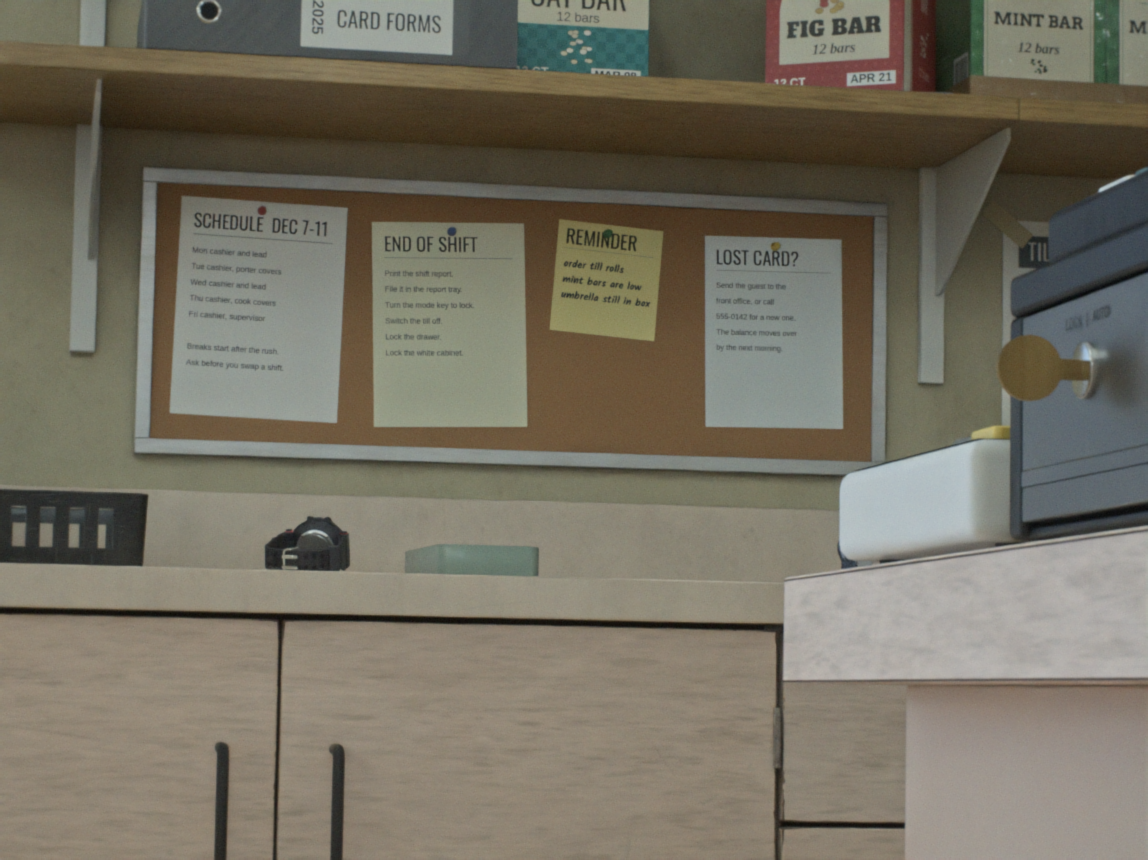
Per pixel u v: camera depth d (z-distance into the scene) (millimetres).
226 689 2415
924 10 2821
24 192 2836
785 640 1406
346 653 2435
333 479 2866
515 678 2458
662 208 2938
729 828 2480
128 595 2395
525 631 2463
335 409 2862
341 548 2534
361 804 2426
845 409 2954
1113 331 1087
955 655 1148
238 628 2420
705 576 2908
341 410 2863
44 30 2852
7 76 2621
